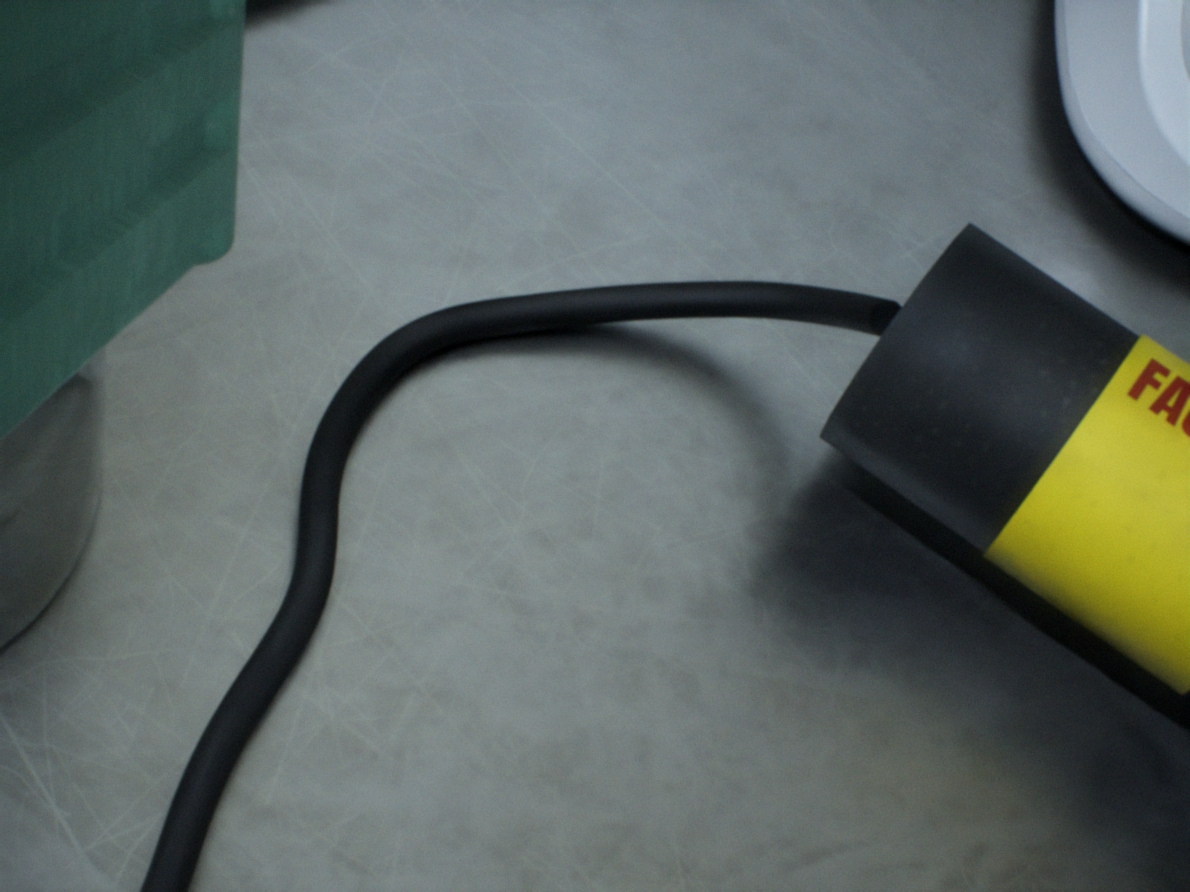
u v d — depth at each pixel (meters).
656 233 0.399
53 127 0.068
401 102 0.402
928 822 0.353
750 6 0.430
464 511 0.364
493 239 0.391
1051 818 0.358
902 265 0.406
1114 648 0.375
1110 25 0.411
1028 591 0.378
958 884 0.349
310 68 0.402
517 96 0.408
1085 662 0.373
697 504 0.373
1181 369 0.346
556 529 0.366
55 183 0.068
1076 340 0.342
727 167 0.409
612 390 0.381
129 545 0.349
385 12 0.411
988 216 0.416
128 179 0.076
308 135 0.394
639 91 0.414
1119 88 0.408
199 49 0.079
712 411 0.383
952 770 0.358
